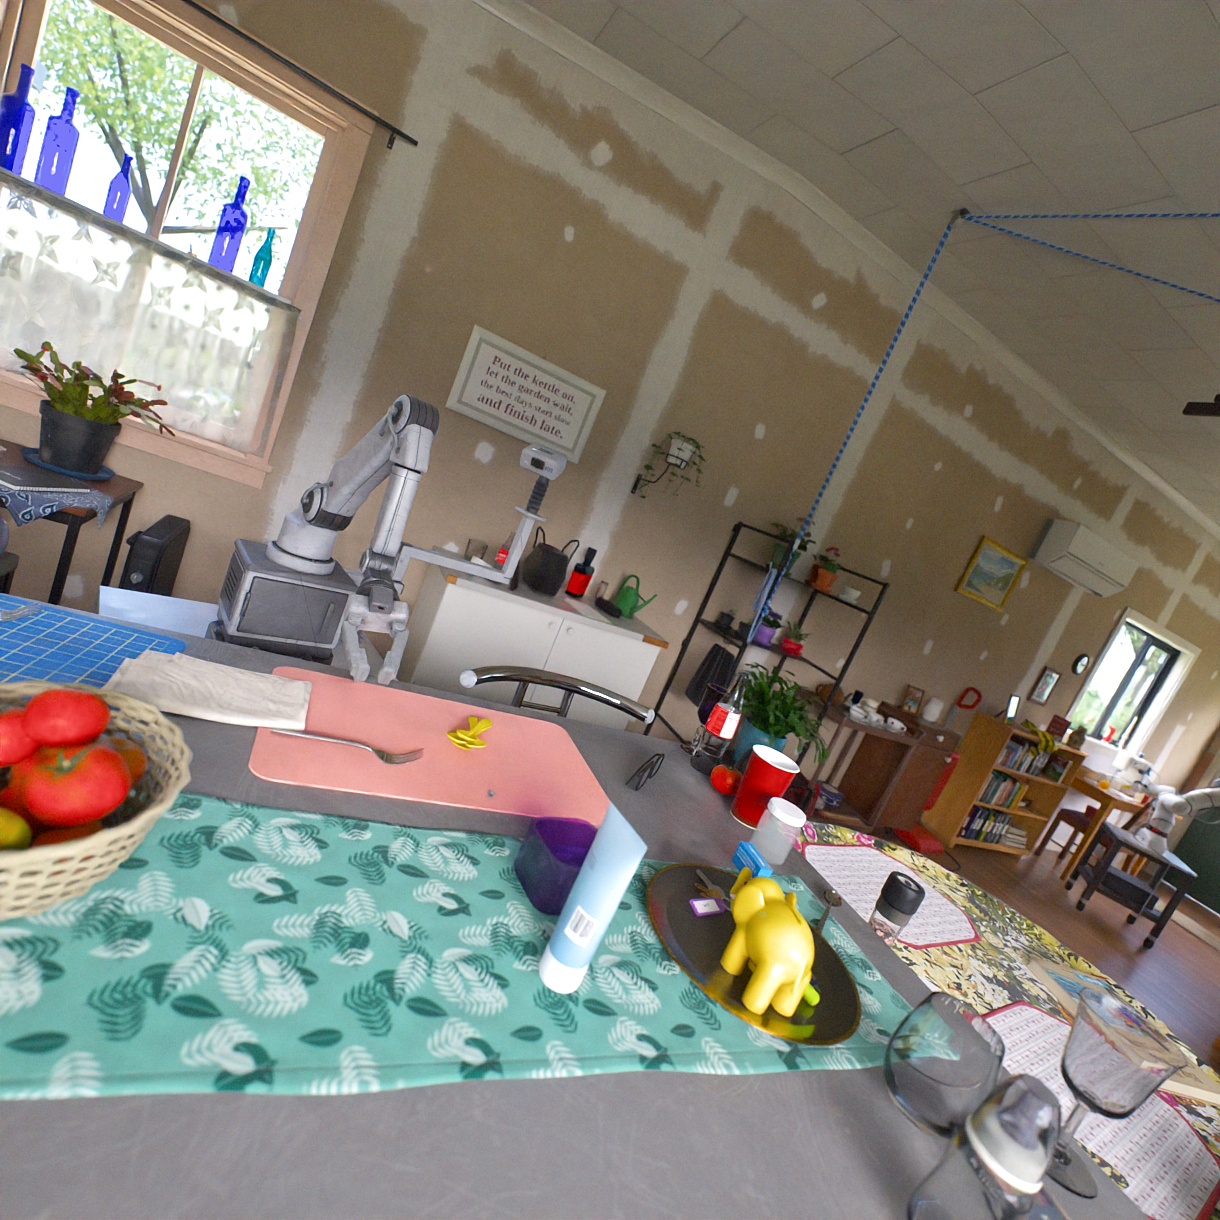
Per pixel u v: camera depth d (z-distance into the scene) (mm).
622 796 998
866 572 3632
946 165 2289
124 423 2113
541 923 648
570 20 2172
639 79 2359
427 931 577
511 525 2761
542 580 2530
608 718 2718
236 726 760
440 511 2629
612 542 2969
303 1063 425
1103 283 2570
